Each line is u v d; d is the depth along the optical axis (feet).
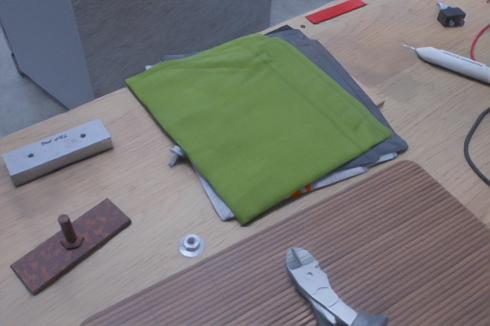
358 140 1.444
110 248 1.224
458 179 1.419
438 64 1.765
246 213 1.272
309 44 1.799
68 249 1.191
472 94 1.681
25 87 6.117
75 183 1.359
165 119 1.487
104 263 1.196
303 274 1.138
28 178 1.351
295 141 1.417
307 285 1.118
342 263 1.203
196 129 1.438
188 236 1.227
